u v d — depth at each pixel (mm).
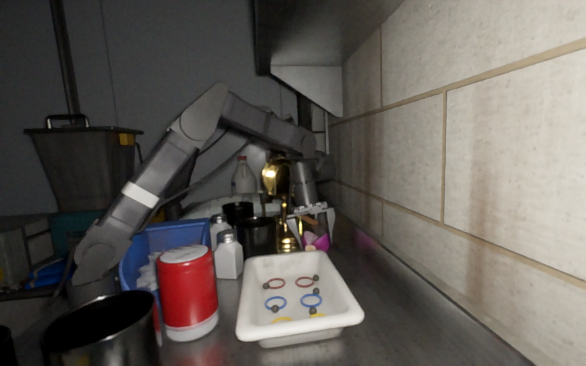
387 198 571
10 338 256
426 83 411
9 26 1348
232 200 940
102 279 419
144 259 588
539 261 257
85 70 1428
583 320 225
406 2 447
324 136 1027
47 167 931
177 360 334
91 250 395
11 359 252
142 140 1521
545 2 237
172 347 357
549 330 253
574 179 224
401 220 518
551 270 247
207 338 371
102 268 405
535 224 259
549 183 244
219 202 930
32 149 1436
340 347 343
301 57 713
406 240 504
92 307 311
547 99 240
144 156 1534
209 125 477
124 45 1443
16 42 1362
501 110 287
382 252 426
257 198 960
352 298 377
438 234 408
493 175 302
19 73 1382
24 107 1405
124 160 1077
